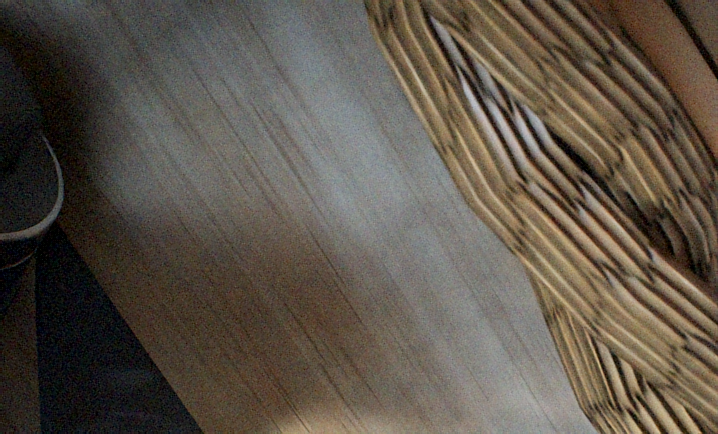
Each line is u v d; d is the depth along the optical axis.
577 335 0.090
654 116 0.081
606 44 0.078
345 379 0.168
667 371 0.087
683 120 0.083
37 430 0.167
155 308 0.161
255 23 0.147
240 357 0.166
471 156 0.081
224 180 0.155
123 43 0.146
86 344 0.135
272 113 0.152
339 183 0.157
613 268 0.083
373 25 0.080
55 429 0.127
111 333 0.137
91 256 0.157
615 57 0.079
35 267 0.157
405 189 0.158
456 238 0.161
